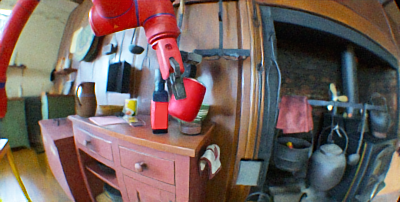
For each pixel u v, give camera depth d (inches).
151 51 31.24
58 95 34.80
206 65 27.59
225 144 27.13
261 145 25.03
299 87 40.21
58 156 17.70
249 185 25.24
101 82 37.39
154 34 11.50
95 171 21.89
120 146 16.18
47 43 44.65
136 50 26.56
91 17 8.39
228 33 25.95
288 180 41.73
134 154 15.45
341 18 15.60
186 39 28.58
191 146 13.12
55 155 18.56
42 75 46.43
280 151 24.34
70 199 20.53
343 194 13.57
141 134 15.78
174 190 14.10
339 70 31.90
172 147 12.93
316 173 17.47
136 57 32.93
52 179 23.38
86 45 34.05
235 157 26.90
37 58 39.32
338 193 15.71
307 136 40.81
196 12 27.64
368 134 14.12
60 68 39.23
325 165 16.06
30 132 36.49
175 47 11.97
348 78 23.88
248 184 23.91
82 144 19.95
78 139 20.43
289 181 40.79
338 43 25.05
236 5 25.06
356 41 15.04
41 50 41.10
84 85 20.88
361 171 10.50
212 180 28.18
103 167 22.15
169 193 14.32
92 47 36.95
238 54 21.14
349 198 10.68
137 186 15.84
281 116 26.12
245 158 24.89
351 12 13.25
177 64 10.88
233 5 25.14
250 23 23.40
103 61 37.01
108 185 24.36
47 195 15.25
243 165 24.33
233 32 25.64
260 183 25.07
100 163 25.35
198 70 28.10
